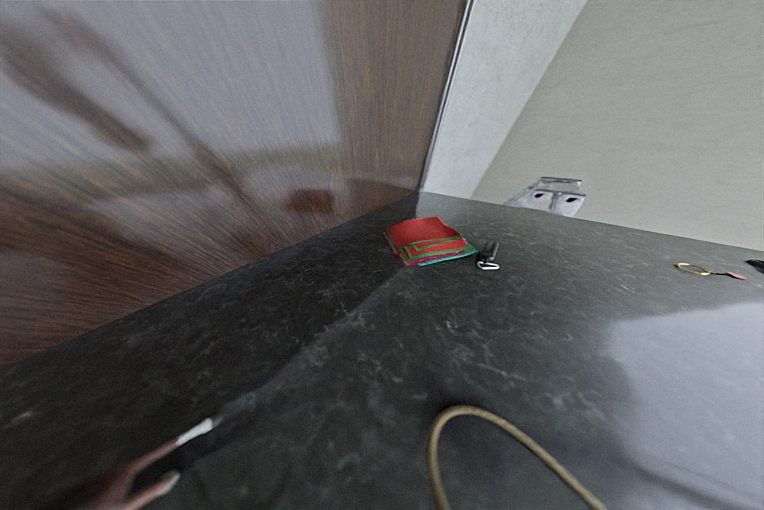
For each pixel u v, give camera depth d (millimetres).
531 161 1321
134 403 154
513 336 196
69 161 138
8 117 114
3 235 137
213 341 199
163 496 114
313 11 182
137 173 165
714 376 161
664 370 166
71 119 129
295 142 247
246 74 176
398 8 235
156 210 190
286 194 286
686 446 127
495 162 1464
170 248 220
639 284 254
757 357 173
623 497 110
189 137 174
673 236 358
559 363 173
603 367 169
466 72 501
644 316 212
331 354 184
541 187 881
